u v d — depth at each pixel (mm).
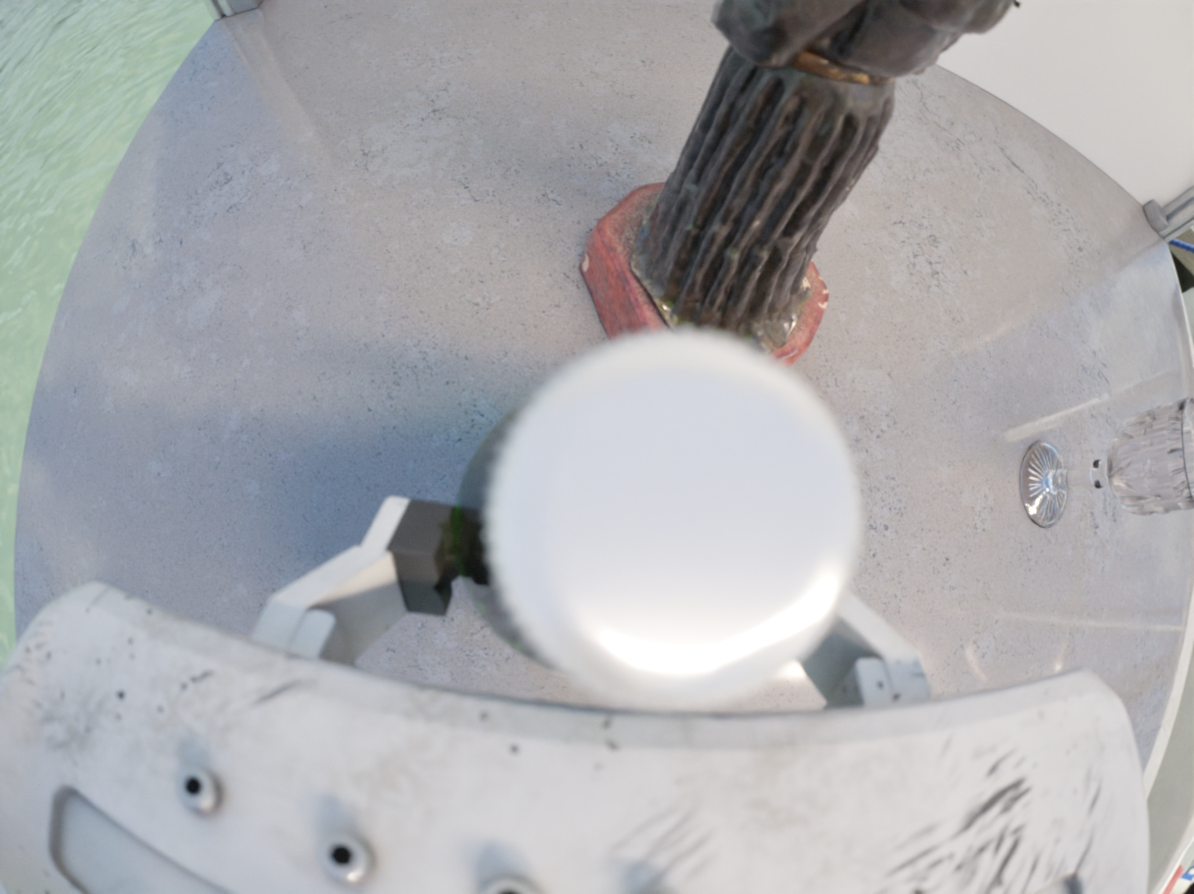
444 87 302
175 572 245
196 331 269
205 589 245
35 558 237
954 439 273
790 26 82
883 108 110
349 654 84
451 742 57
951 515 266
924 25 71
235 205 284
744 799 52
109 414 258
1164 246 331
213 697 56
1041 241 306
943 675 250
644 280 229
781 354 232
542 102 301
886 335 282
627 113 301
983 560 262
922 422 274
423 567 97
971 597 258
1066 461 275
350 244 280
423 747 56
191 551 248
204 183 288
